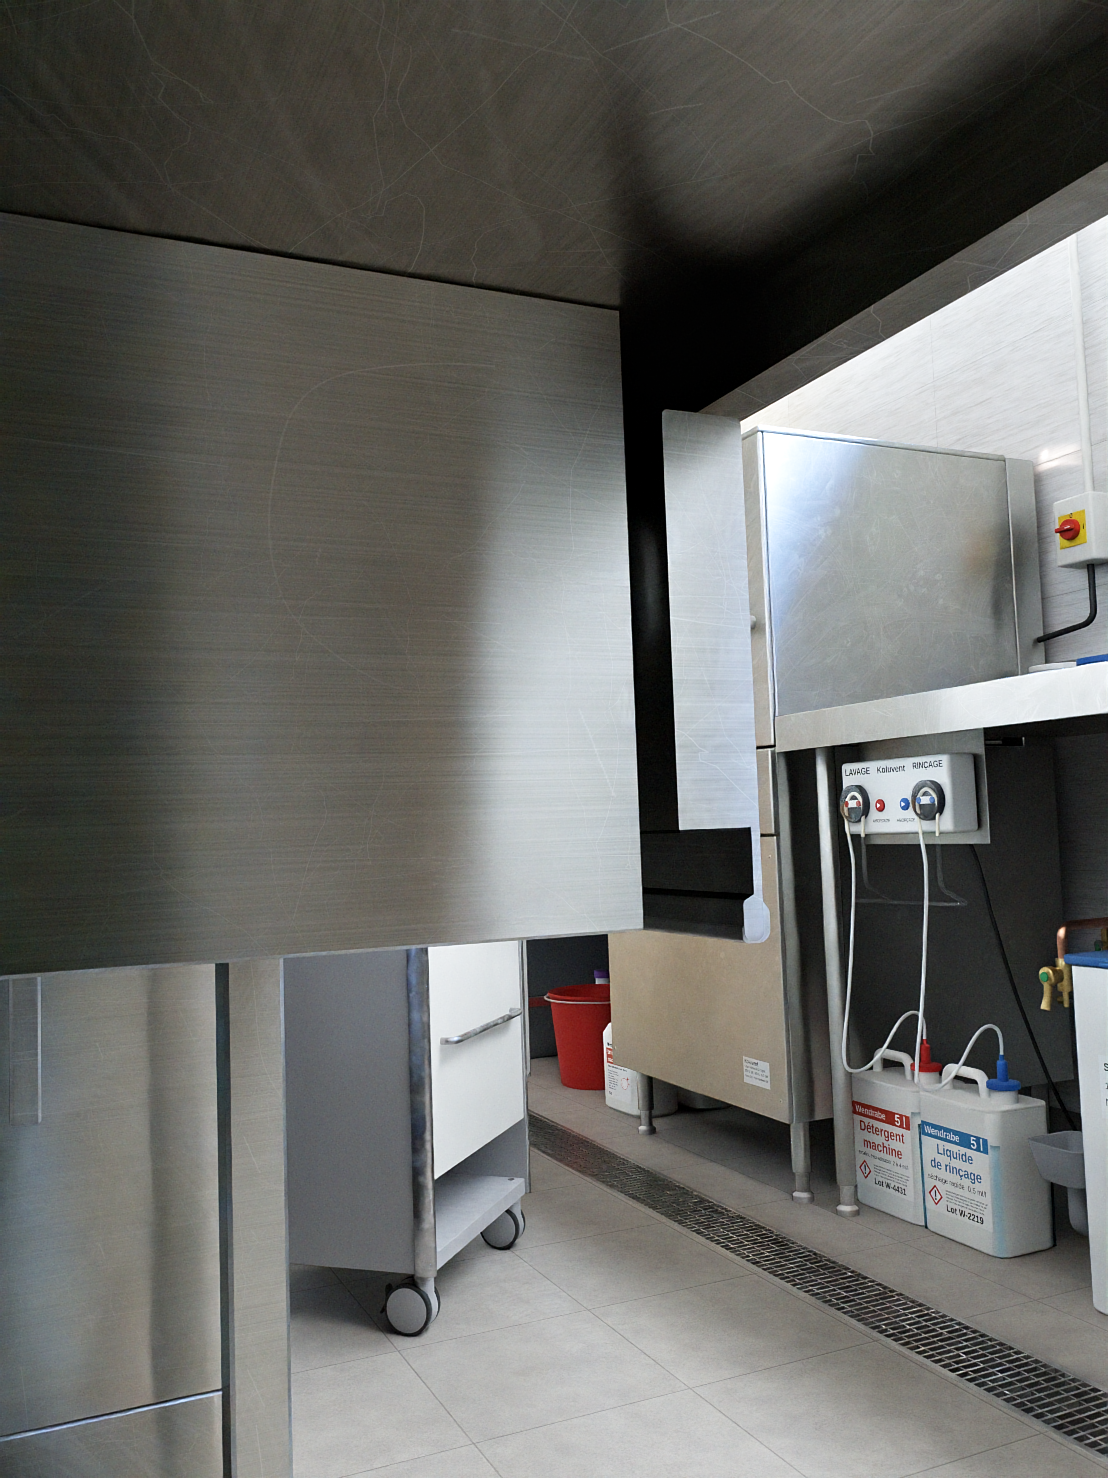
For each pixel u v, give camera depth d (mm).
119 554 306
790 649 2409
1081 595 2652
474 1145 1972
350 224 315
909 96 268
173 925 305
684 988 2665
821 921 2386
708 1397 1576
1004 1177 2033
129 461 309
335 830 324
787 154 289
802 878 2376
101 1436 932
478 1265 2083
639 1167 2655
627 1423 1515
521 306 358
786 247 336
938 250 291
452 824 337
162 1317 957
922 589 2558
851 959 2216
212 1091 985
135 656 306
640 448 383
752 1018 2429
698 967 2612
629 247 333
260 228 316
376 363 338
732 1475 1386
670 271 348
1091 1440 1436
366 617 332
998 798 2597
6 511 296
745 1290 1931
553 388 361
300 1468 1434
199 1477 959
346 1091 1851
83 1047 948
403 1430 1517
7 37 238
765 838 2387
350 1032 1854
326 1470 1428
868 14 240
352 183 295
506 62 251
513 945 2192
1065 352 2690
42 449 301
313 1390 1635
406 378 342
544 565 355
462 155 285
